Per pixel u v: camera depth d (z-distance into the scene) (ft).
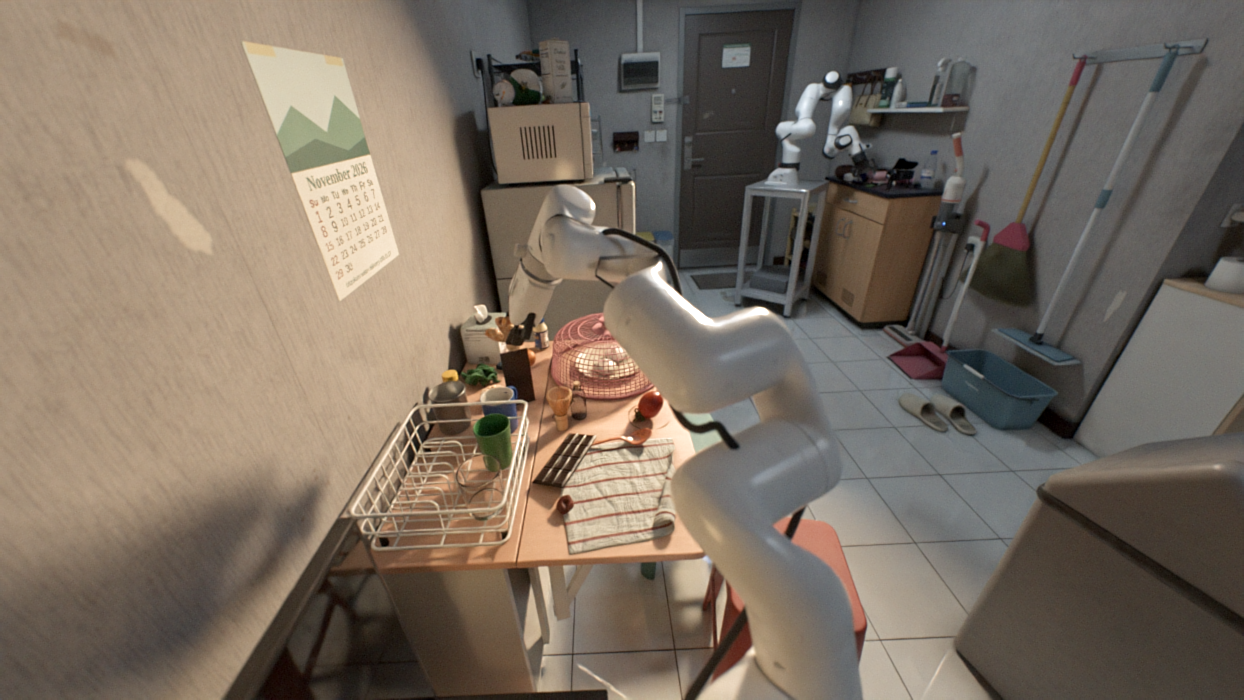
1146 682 2.698
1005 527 5.066
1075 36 5.885
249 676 1.105
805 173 12.365
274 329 1.967
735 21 10.688
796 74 11.228
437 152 4.089
